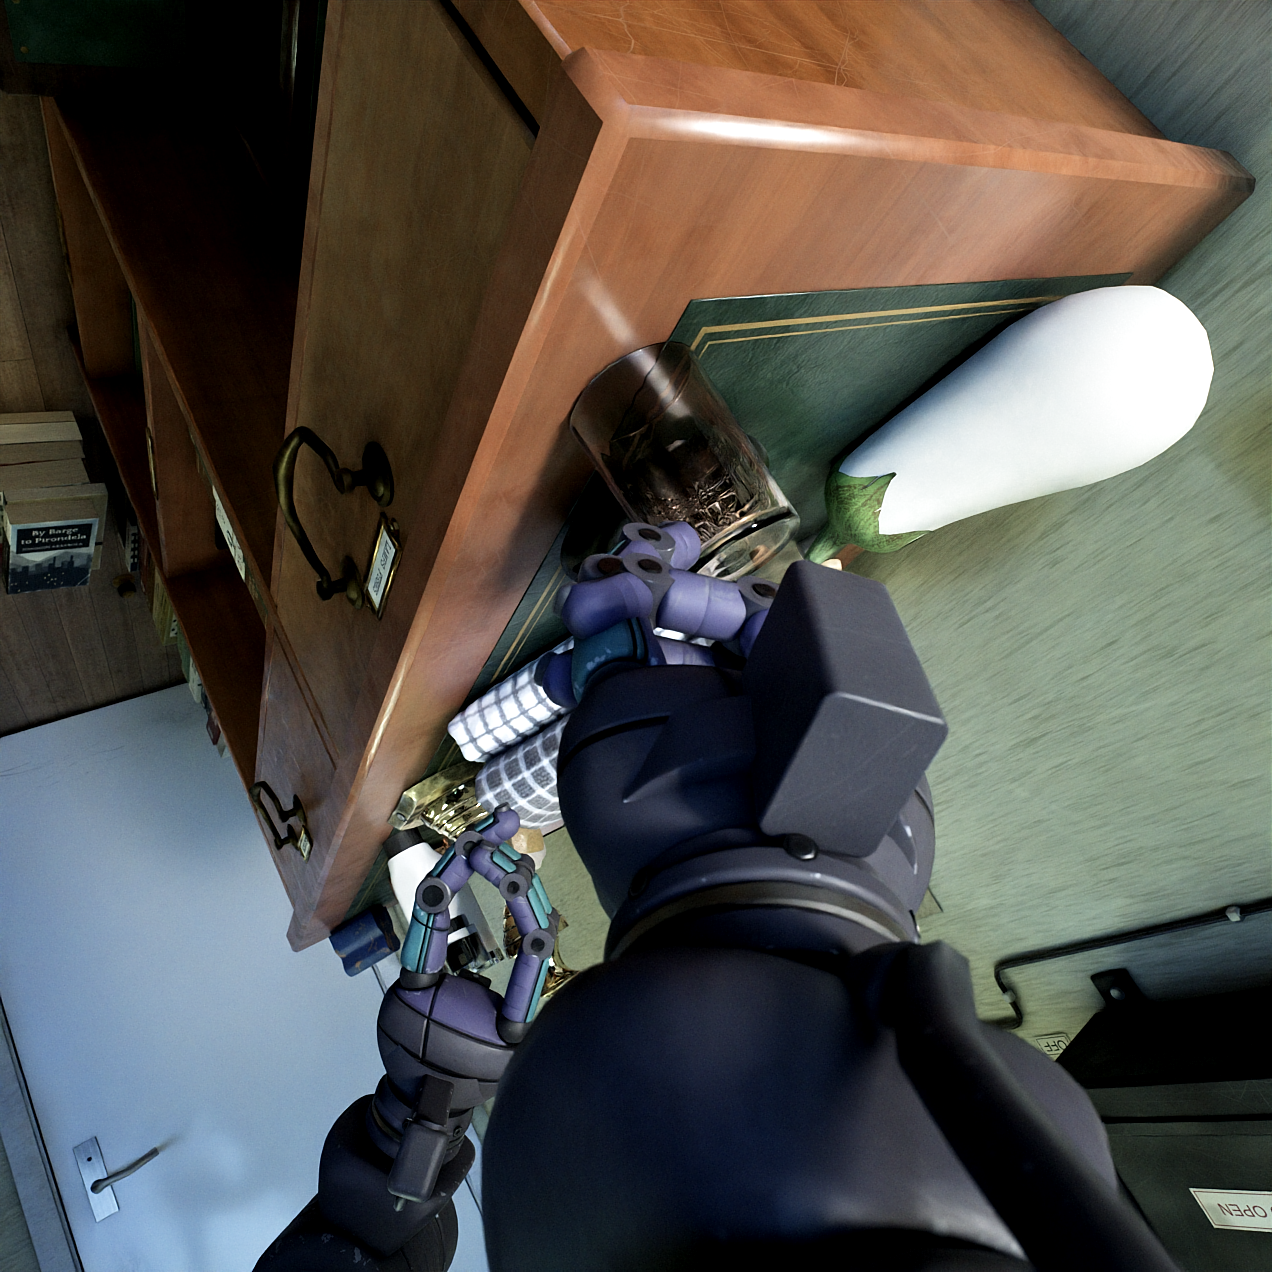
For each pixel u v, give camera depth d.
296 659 0.553
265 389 0.650
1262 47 0.357
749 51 0.224
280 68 0.589
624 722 0.113
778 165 0.186
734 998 0.063
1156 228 0.334
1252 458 0.405
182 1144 1.691
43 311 1.093
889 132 0.202
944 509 0.348
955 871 0.628
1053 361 0.305
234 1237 1.650
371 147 0.266
